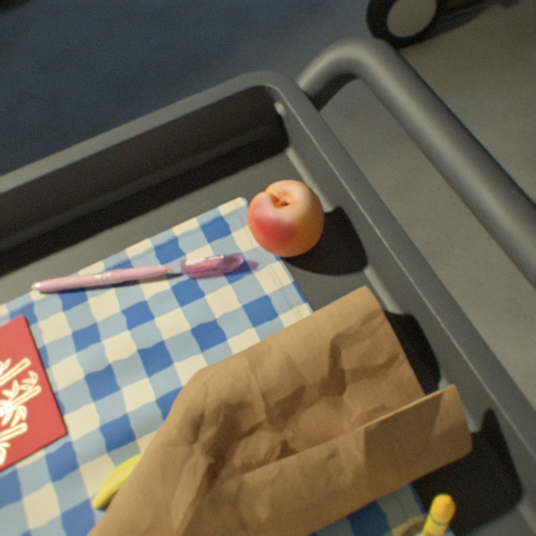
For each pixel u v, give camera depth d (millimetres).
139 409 387
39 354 420
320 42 1704
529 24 1638
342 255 431
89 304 435
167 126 456
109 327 424
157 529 335
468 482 347
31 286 450
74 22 1884
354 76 442
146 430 381
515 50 1597
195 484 338
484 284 1279
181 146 475
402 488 339
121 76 1736
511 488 342
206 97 460
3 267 462
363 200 396
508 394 323
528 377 1171
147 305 429
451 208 1381
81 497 369
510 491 341
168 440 345
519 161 1422
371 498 324
